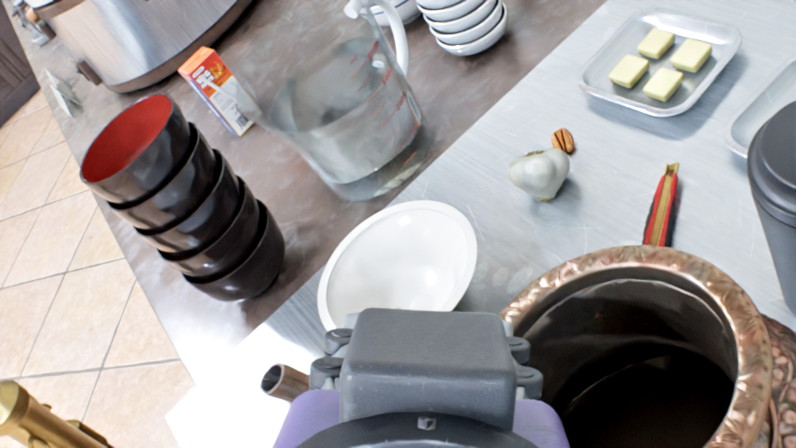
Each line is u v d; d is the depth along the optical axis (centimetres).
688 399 40.6
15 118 411.3
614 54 65.9
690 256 27.1
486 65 85.2
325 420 15.5
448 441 12.3
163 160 62.9
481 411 13.2
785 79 54.5
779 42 58.4
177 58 120.3
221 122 101.4
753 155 37.6
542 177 56.9
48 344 241.8
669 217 51.7
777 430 27.1
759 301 45.6
